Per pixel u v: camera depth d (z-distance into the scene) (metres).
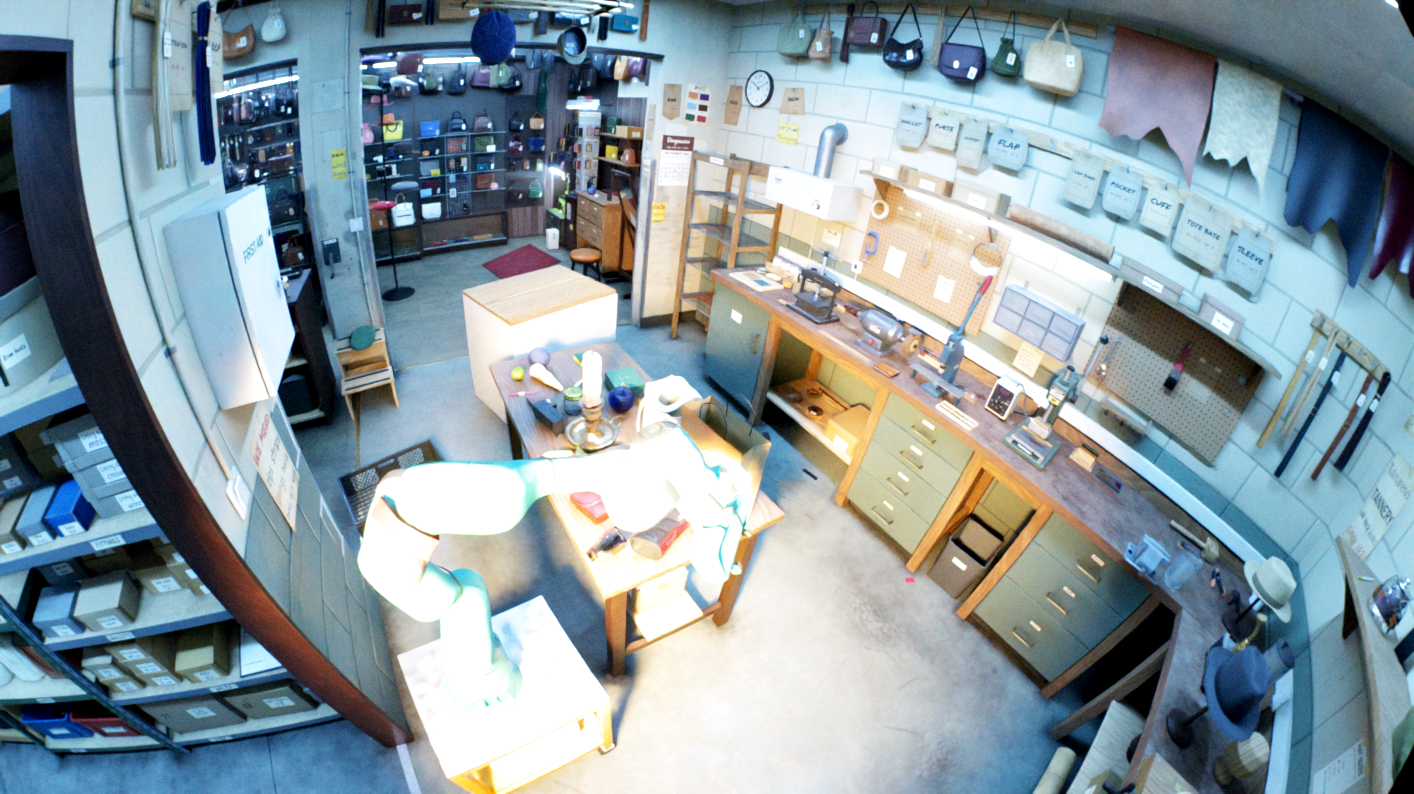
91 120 0.213
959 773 1.280
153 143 0.398
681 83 3.154
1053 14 1.280
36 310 0.315
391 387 3.043
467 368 3.367
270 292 0.811
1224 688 0.484
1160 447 1.417
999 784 1.203
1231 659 0.523
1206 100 0.816
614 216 4.835
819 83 2.605
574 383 1.994
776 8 2.650
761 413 3.125
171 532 0.494
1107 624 1.269
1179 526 1.281
